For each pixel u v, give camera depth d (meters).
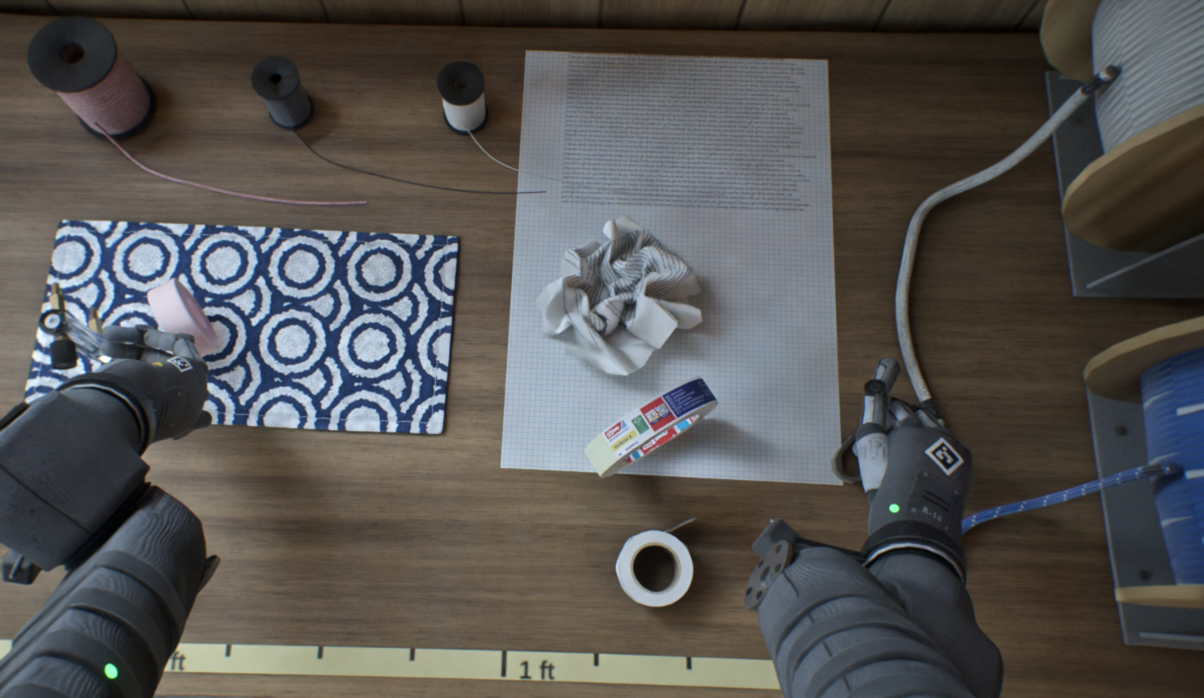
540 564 0.751
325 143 0.856
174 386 0.624
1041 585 0.744
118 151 0.856
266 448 0.779
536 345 0.801
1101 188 0.674
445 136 0.857
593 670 0.728
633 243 0.810
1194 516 0.591
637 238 0.806
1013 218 0.829
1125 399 0.732
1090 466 0.769
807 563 0.495
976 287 0.812
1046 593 0.742
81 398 0.515
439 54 0.880
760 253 0.822
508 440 0.779
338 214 0.837
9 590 0.750
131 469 0.487
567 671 0.728
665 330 0.771
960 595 0.536
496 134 0.857
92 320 0.789
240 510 0.766
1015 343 0.798
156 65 0.880
